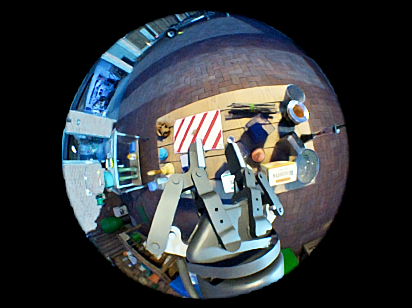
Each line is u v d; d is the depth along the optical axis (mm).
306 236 509
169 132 519
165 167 485
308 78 535
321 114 537
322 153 567
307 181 232
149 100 1590
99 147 4273
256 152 318
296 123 240
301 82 612
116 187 873
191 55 1262
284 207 751
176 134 508
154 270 521
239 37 880
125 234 1084
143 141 1578
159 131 549
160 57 1704
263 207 82
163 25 1404
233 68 979
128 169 1269
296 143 218
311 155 234
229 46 976
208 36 1137
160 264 925
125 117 2054
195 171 73
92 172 1481
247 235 51
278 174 228
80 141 2652
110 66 2249
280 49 622
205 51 1149
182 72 1303
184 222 1222
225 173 312
